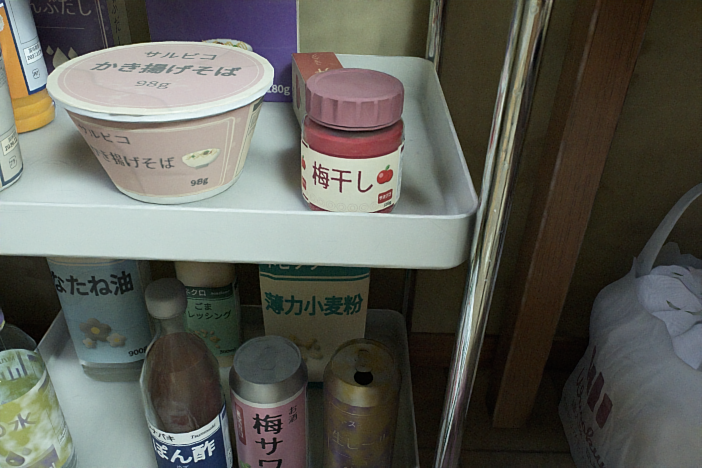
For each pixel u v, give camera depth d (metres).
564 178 0.564
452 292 0.789
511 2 0.584
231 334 0.676
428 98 0.562
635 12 0.480
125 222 0.331
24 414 0.498
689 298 0.591
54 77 0.373
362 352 0.506
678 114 0.647
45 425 0.522
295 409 0.492
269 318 0.631
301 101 0.495
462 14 0.591
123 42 0.533
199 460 0.520
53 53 0.513
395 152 0.364
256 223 0.330
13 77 0.453
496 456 0.732
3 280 0.784
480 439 0.752
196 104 0.343
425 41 0.606
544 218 0.590
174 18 0.513
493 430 0.765
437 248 0.338
